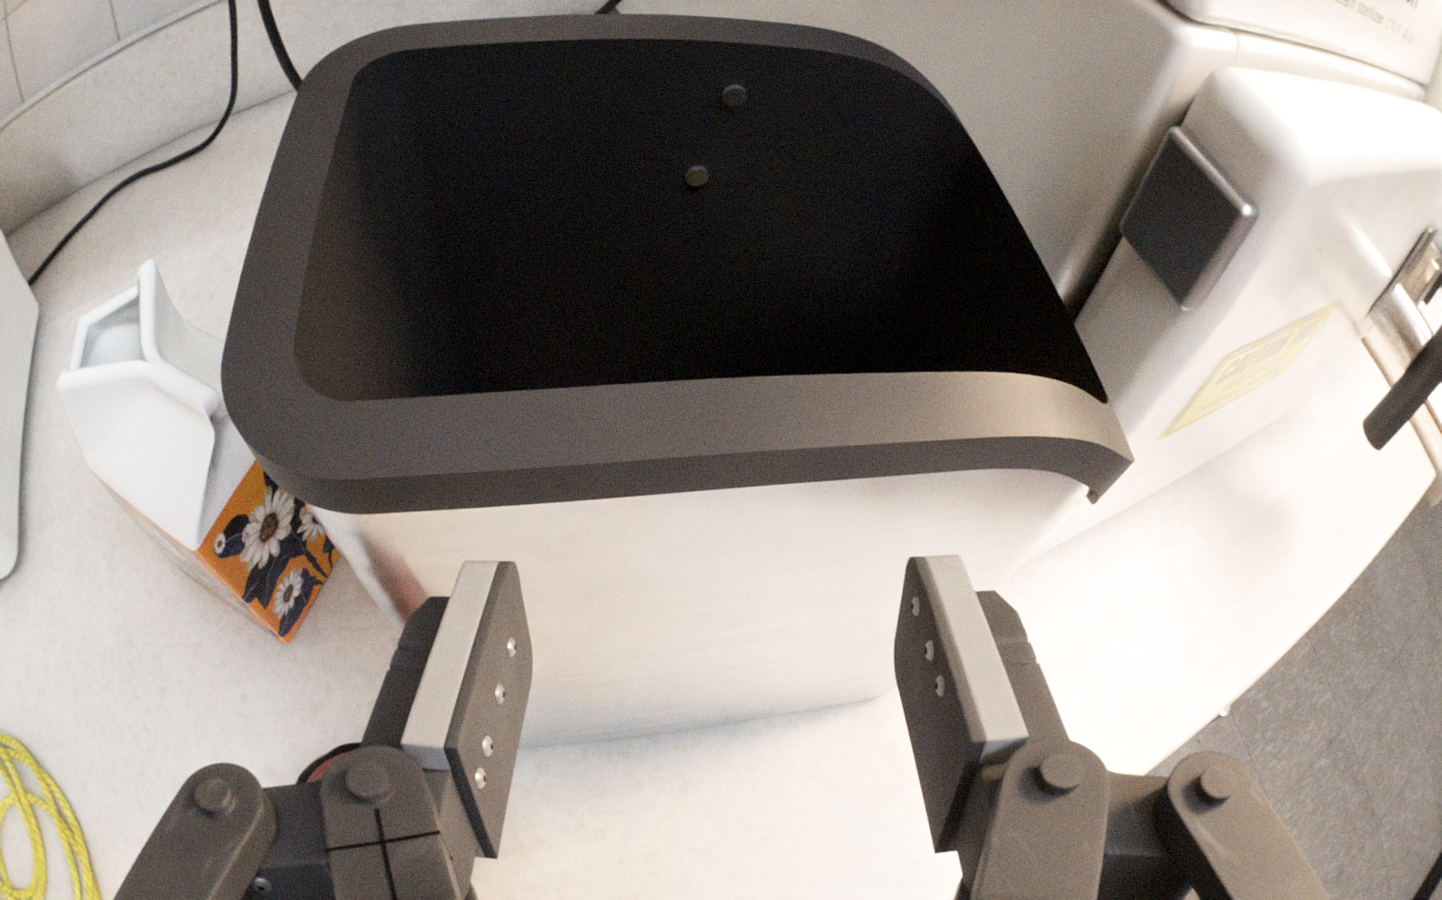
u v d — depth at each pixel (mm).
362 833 69
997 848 69
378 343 188
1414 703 1240
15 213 409
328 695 299
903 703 116
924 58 262
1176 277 188
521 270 242
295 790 78
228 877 61
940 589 106
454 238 225
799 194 236
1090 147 208
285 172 141
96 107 399
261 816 69
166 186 444
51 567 302
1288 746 1200
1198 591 357
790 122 212
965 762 84
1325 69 189
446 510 130
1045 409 143
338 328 151
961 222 233
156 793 260
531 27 179
